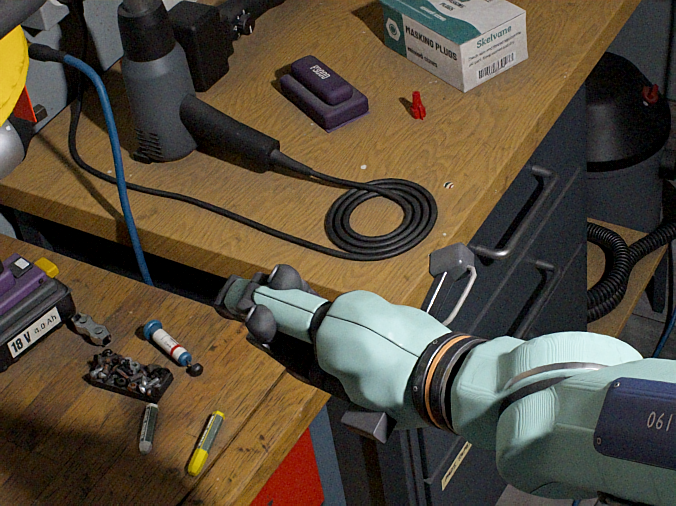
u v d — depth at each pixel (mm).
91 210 1503
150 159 1550
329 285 1360
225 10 1674
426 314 815
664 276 2467
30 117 925
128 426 1314
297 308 828
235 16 1675
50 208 1544
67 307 1424
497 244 1571
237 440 1284
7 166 1290
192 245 1438
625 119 2439
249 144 1475
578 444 656
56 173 1567
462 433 757
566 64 1608
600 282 2358
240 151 1486
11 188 1562
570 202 1775
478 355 748
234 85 1658
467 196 1440
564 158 1706
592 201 2522
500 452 704
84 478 1269
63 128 1637
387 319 786
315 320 818
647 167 2501
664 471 594
